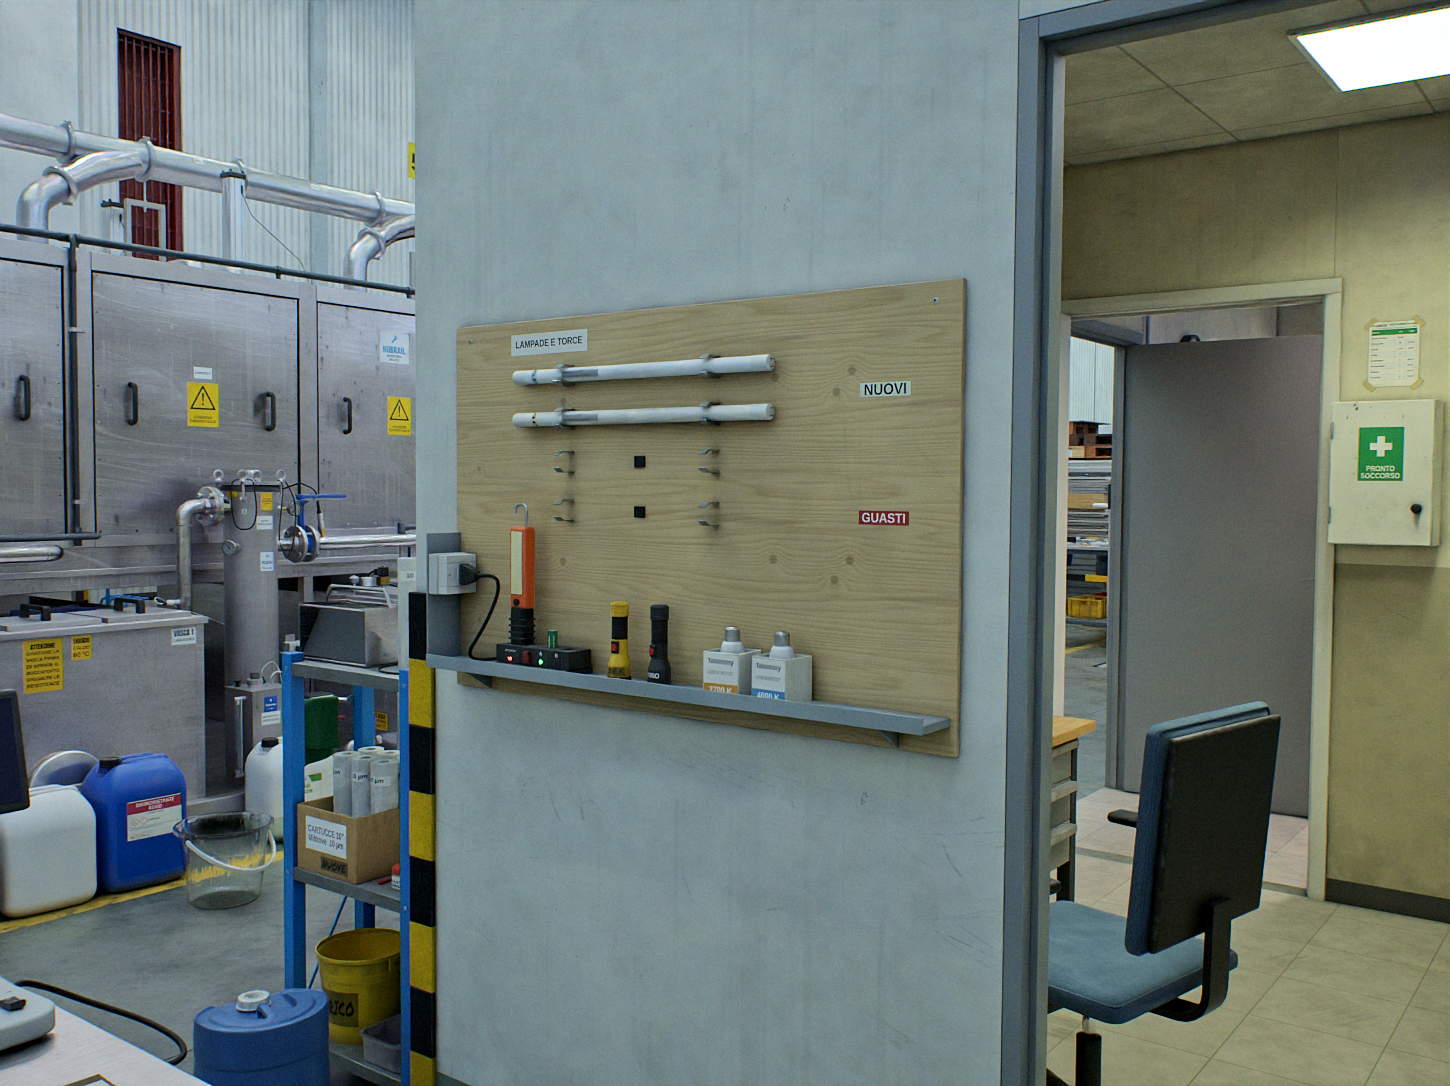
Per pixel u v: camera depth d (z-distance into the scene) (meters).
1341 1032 3.296
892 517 1.984
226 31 9.488
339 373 6.125
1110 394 24.168
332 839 2.904
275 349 5.844
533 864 2.502
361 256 7.264
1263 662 5.503
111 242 5.245
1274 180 4.373
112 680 4.701
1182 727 2.326
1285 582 5.442
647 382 2.273
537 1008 2.508
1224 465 5.568
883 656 2.002
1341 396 4.268
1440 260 4.082
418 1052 2.712
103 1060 1.216
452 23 2.565
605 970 2.396
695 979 2.266
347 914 4.140
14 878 4.044
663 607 2.206
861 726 1.928
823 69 2.048
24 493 4.984
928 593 1.951
